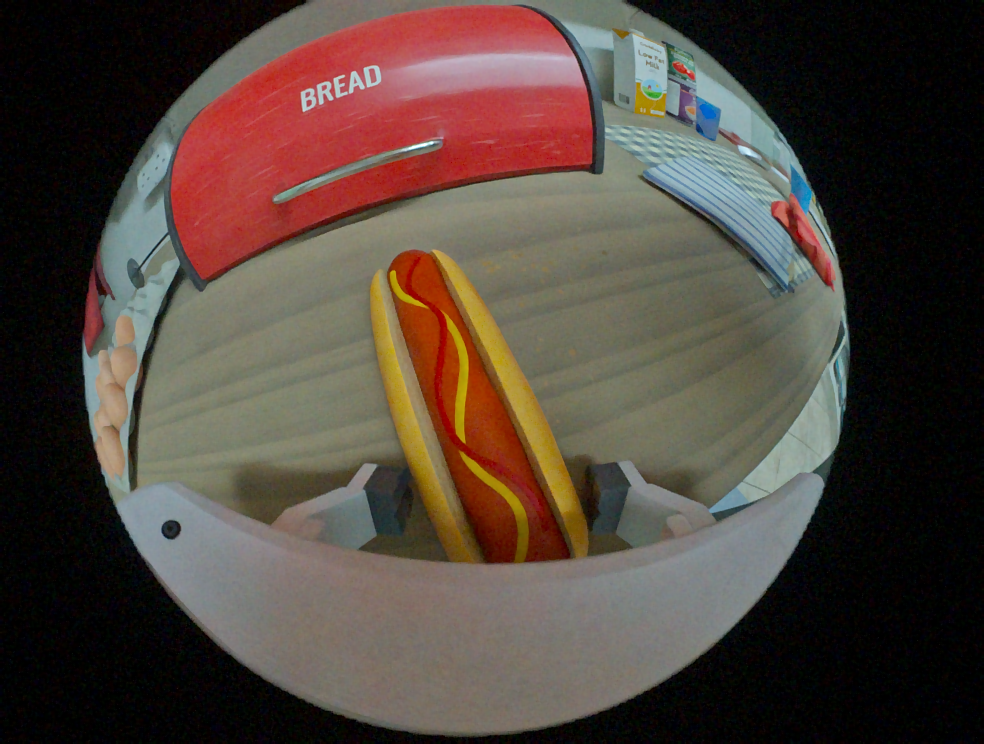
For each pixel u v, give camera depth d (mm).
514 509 75
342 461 119
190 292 216
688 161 223
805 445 668
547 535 72
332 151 169
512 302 152
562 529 74
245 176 159
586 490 89
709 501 88
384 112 159
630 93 321
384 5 191
